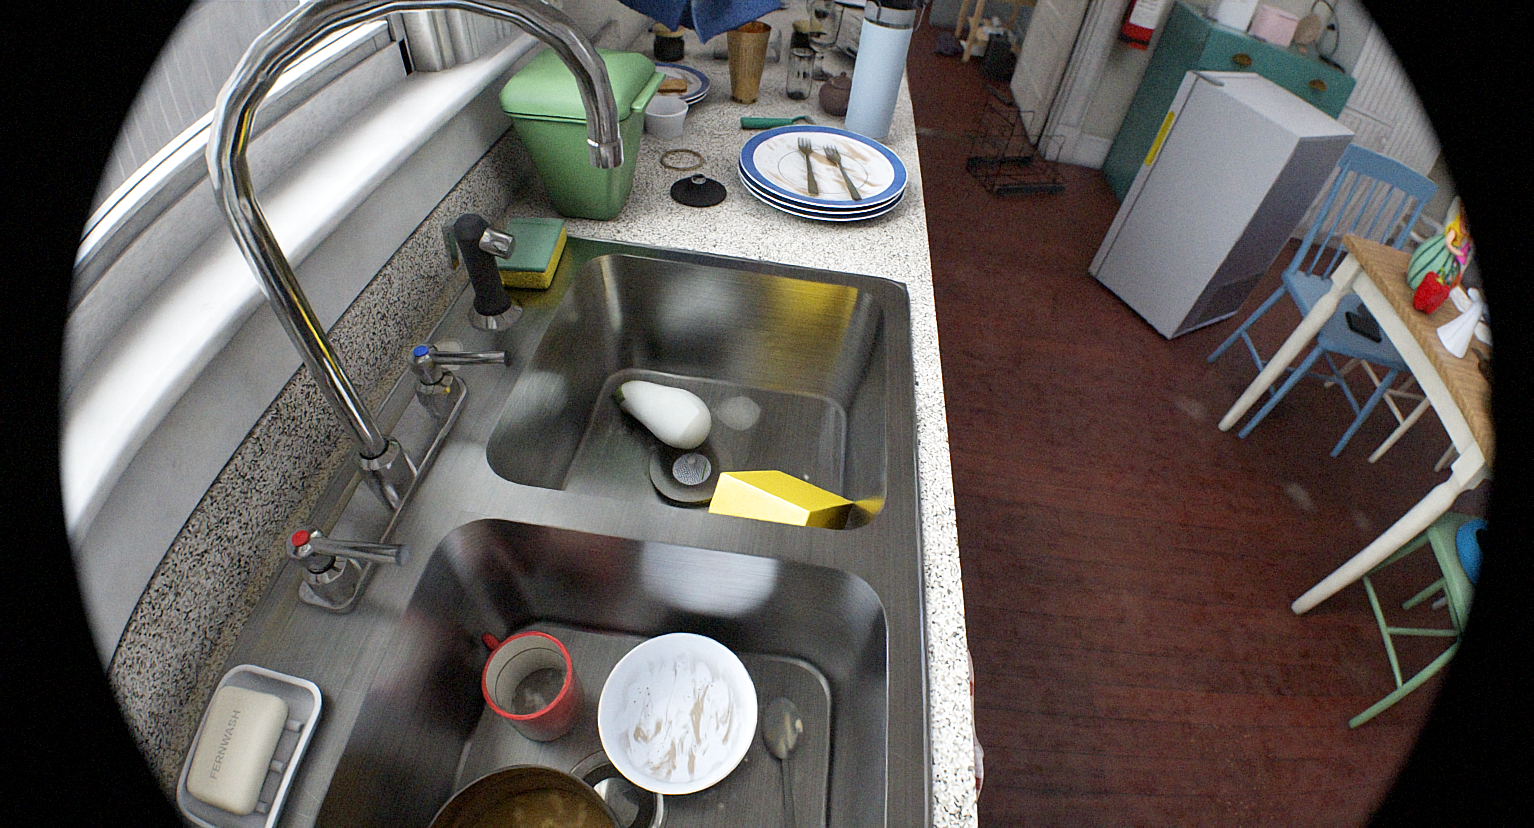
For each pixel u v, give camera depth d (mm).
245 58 281
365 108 599
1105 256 2435
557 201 824
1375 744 1317
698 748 604
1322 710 1383
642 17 1367
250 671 410
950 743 451
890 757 438
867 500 670
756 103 1154
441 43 654
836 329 851
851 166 970
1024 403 1998
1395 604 1601
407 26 629
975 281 2417
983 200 2854
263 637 442
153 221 386
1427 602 1609
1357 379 2294
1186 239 2097
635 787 580
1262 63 2337
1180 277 2163
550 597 637
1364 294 1463
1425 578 1669
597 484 803
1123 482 1820
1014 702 1368
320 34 293
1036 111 3293
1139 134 2860
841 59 1362
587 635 674
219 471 433
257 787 353
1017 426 1928
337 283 543
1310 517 1795
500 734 597
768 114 1126
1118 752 1305
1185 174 2025
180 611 397
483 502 544
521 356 664
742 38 1047
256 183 480
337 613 463
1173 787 1258
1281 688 1421
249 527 467
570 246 801
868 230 896
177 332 372
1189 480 1849
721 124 1081
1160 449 1923
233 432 443
